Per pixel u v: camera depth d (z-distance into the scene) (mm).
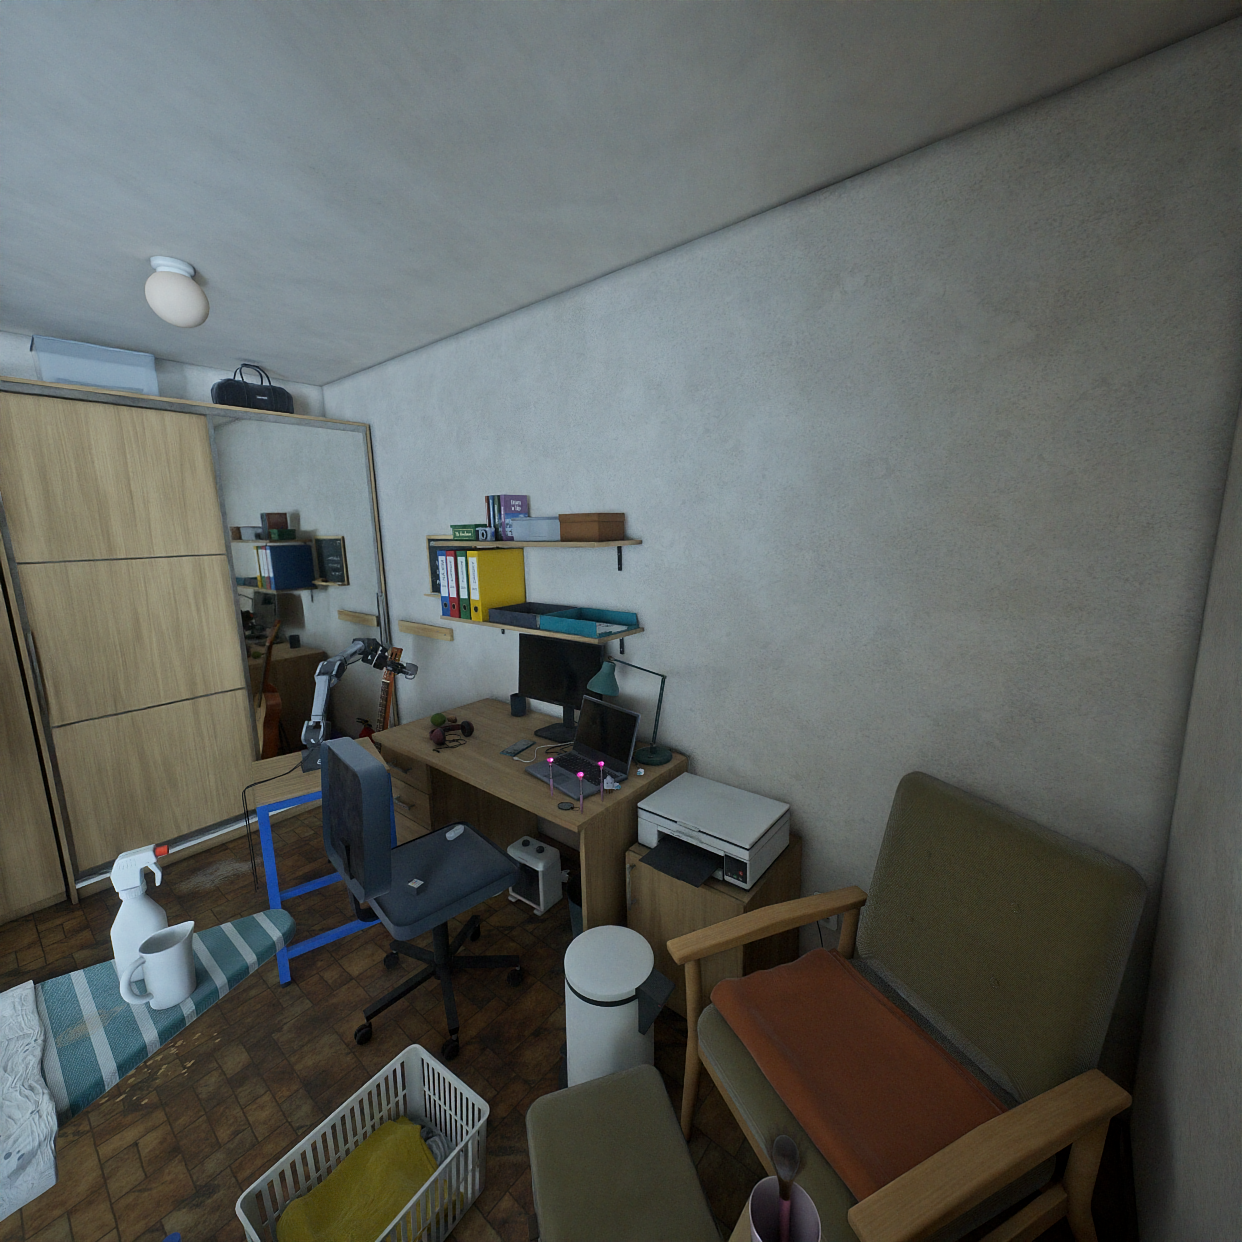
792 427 1786
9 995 946
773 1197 626
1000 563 1490
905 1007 1445
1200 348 1214
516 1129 1563
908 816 1530
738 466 1923
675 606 2177
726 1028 1356
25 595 2389
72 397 2418
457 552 2556
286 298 2316
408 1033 1863
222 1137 1570
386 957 2124
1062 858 1209
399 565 3449
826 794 1895
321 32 1094
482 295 2317
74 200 1629
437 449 3019
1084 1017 1141
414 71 1186
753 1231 580
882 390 1608
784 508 1841
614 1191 1096
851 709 1799
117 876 946
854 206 1587
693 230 1842
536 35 1106
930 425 1545
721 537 2005
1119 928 1128
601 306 2192
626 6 1050
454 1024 1781
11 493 2334
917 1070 1243
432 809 2387
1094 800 1440
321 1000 2003
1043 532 1424
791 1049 1271
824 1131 1089
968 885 1357
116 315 2476
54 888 2518
